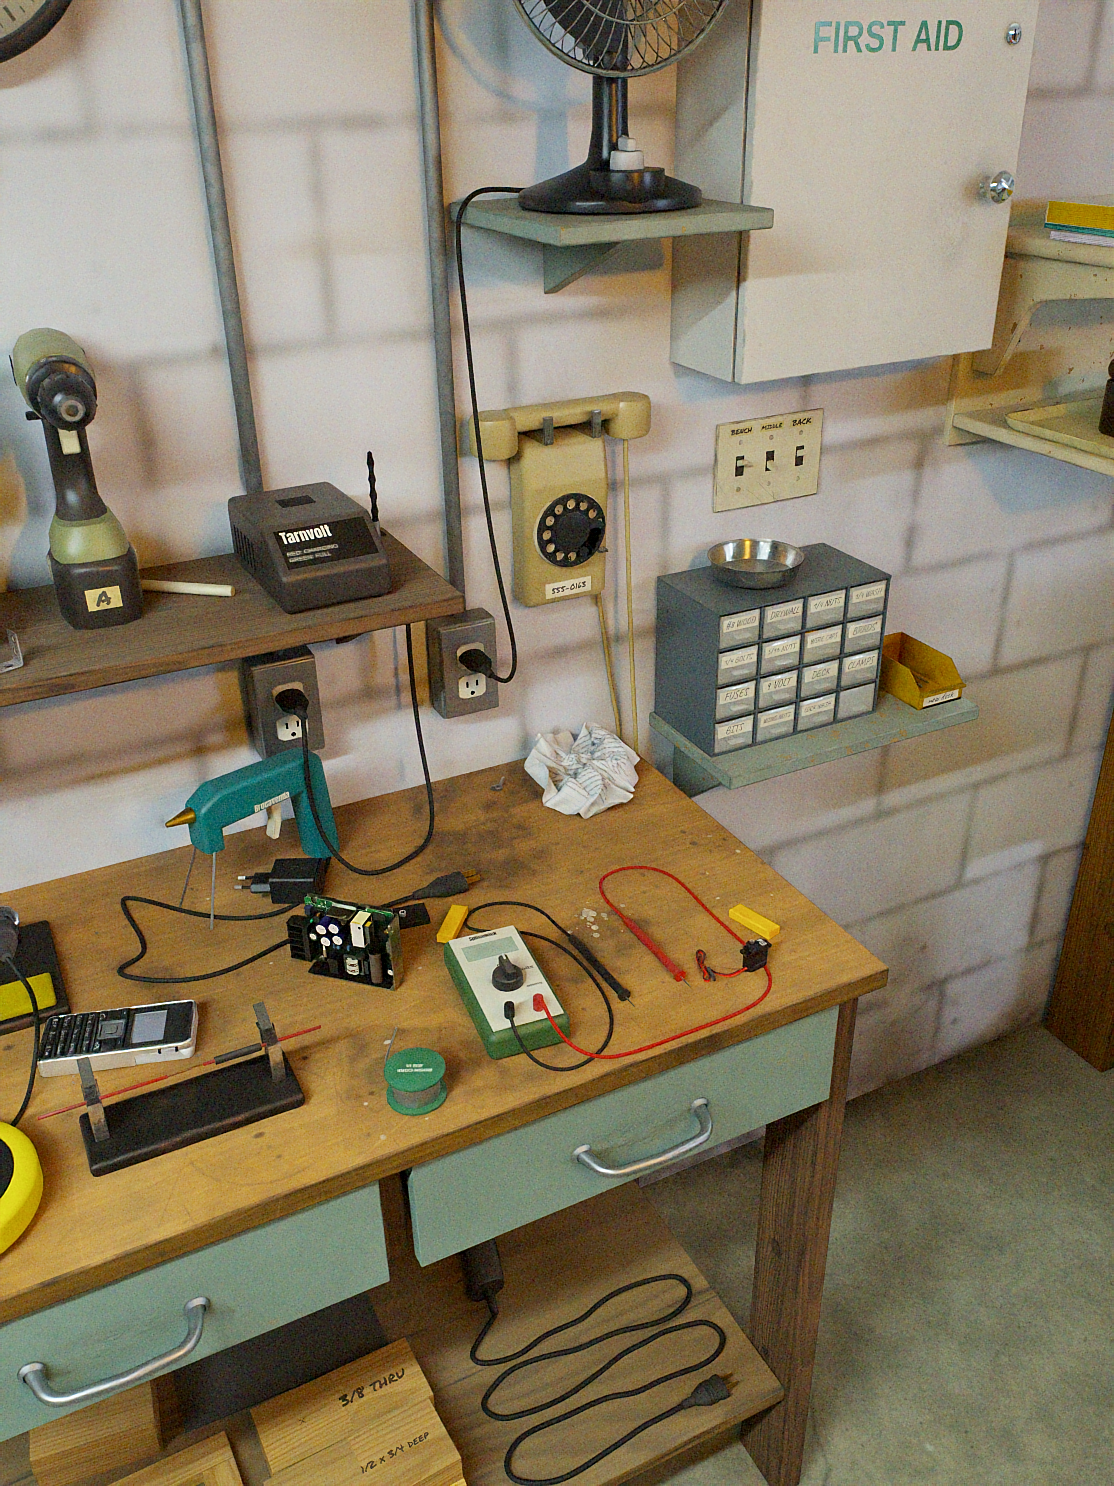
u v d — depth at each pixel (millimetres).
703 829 1486
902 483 1745
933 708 1703
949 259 1437
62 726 1355
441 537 1463
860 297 1404
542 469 1433
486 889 1388
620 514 1560
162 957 1293
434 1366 1611
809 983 1238
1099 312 1757
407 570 1299
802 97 1272
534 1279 1722
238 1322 1069
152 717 1397
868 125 1319
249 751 1467
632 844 1461
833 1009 1258
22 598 1250
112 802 1417
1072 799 2229
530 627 1570
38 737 1349
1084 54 1584
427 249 1318
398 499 1420
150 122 1156
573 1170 1182
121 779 1411
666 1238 1778
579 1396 1571
